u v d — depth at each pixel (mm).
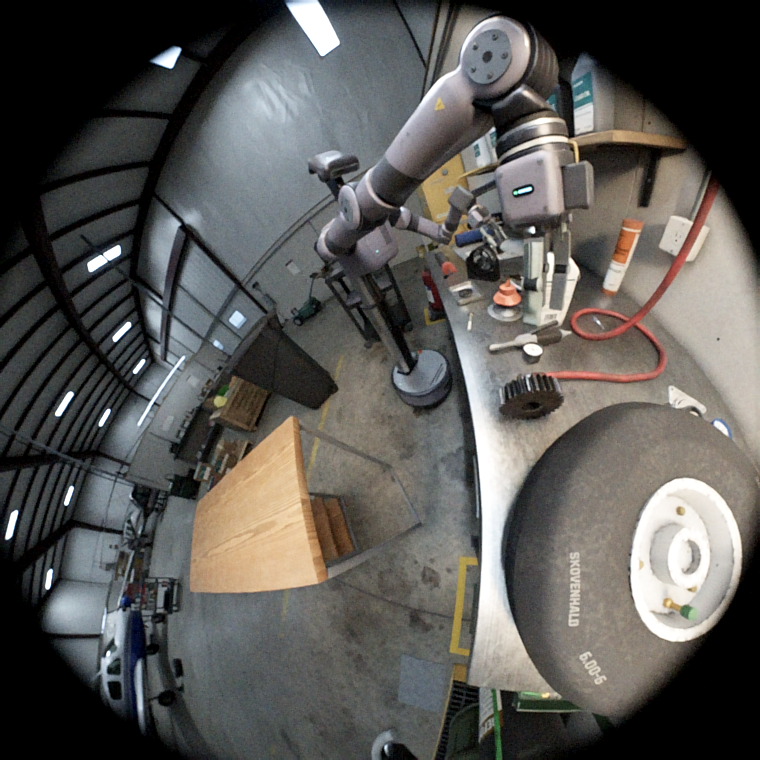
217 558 374
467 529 832
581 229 274
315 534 321
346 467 1483
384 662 492
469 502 913
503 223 629
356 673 468
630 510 66
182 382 3501
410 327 2008
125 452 6521
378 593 808
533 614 76
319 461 1667
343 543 1056
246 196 2261
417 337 1948
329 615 799
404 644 545
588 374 226
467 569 702
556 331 289
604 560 59
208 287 4453
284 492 392
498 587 162
